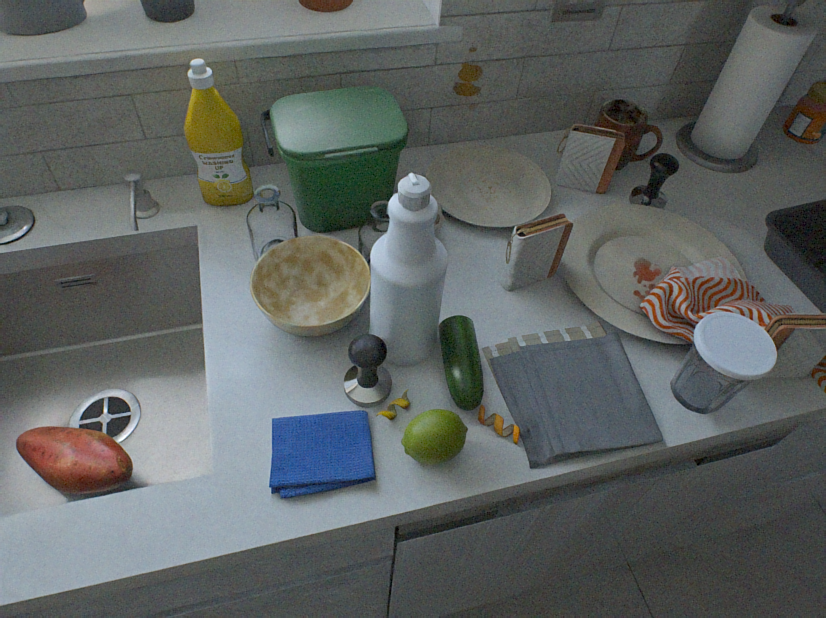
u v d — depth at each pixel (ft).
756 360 2.088
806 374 2.437
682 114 3.674
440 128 3.296
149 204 2.875
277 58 2.748
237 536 1.966
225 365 2.385
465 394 2.211
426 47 2.896
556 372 2.389
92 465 2.588
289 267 2.599
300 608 2.999
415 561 2.832
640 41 3.178
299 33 2.717
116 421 3.023
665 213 2.994
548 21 2.950
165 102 2.774
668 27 3.152
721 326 2.179
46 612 2.130
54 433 2.718
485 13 2.835
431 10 2.898
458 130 3.338
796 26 2.852
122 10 2.789
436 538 2.617
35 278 2.876
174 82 2.711
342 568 2.716
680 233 2.924
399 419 2.270
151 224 2.869
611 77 3.317
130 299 3.143
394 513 2.041
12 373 3.170
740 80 3.040
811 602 4.711
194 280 3.158
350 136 2.510
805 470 3.563
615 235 2.931
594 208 2.984
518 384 2.365
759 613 4.645
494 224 2.902
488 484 2.123
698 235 2.910
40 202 2.932
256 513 2.018
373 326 2.337
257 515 2.014
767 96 3.044
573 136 2.951
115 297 3.105
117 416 3.038
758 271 2.864
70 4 2.606
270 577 2.463
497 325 2.579
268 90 2.861
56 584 1.843
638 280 2.755
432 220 1.907
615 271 2.788
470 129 3.354
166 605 2.412
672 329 2.465
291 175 2.613
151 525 1.974
